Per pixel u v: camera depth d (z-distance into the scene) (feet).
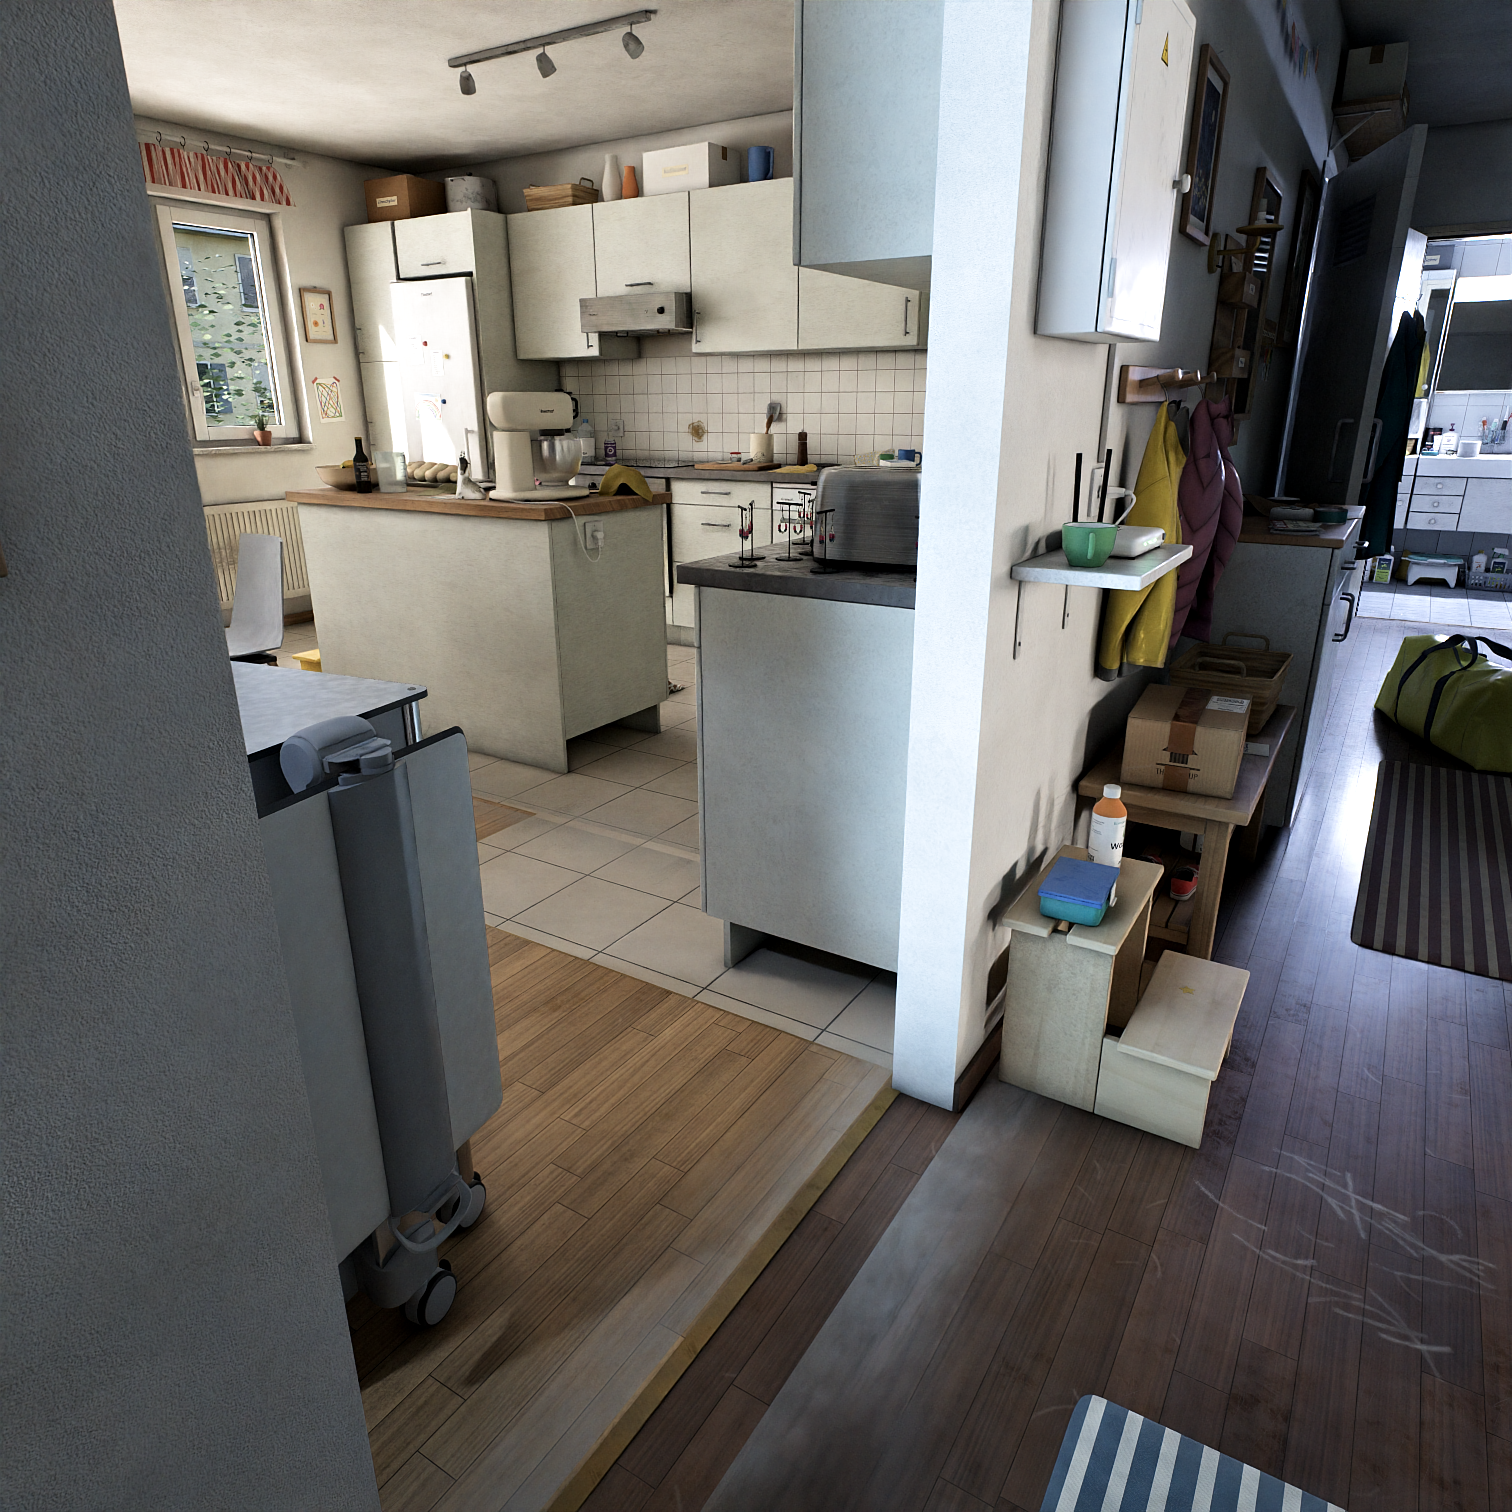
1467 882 8.924
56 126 1.447
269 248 18.363
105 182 1.511
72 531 1.554
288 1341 2.175
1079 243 4.762
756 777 7.035
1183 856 8.301
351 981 3.799
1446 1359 4.531
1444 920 8.281
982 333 4.762
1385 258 10.926
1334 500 11.997
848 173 5.537
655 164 16.256
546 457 11.376
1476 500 21.793
